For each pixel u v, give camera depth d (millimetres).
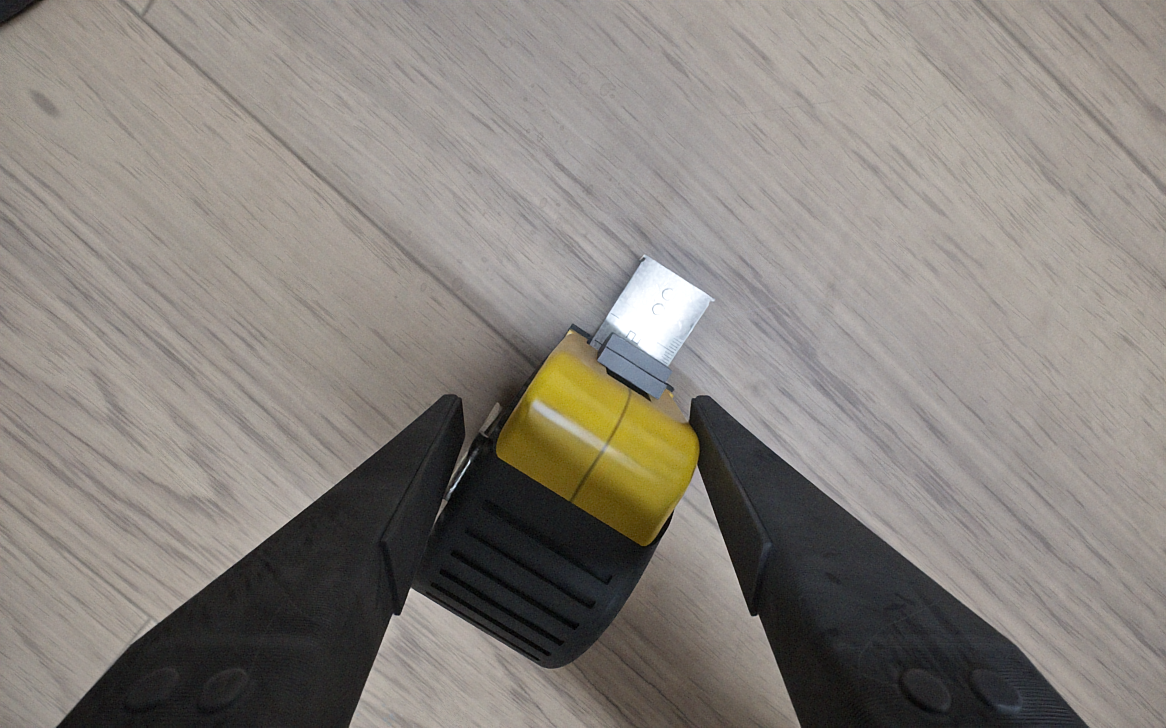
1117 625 179
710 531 182
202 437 186
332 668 60
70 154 174
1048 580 178
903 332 169
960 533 177
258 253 176
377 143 169
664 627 188
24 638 202
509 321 175
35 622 200
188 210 175
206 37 167
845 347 171
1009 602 180
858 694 54
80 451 189
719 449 101
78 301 181
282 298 177
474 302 174
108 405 186
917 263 166
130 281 179
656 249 169
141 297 180
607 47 161
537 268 172
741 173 164
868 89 159
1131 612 178
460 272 173
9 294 182
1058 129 158
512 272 172
